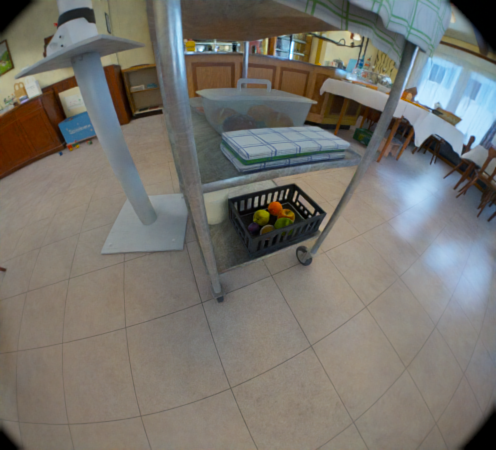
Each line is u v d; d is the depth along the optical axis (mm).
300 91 1960
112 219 938
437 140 1841
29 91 1161
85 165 1444
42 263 693
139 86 2269
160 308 627
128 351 507
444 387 353
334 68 1629
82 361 447
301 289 705
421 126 1018
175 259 780
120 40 292
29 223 886
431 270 759
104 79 399
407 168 1746
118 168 621
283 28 345
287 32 382
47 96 1352
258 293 690
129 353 503
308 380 476
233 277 734
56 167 1480
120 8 1331
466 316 541
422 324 565
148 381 451
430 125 972
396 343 529
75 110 1823
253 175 288
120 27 1583
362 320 608
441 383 369
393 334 556
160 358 507
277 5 197
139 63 2190
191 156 196
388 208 1123
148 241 826
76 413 316
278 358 529
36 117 1335
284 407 421
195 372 489
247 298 674
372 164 1646
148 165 1382
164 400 418
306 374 490
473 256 823
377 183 1363
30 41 762
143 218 858
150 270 734
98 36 217
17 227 852
